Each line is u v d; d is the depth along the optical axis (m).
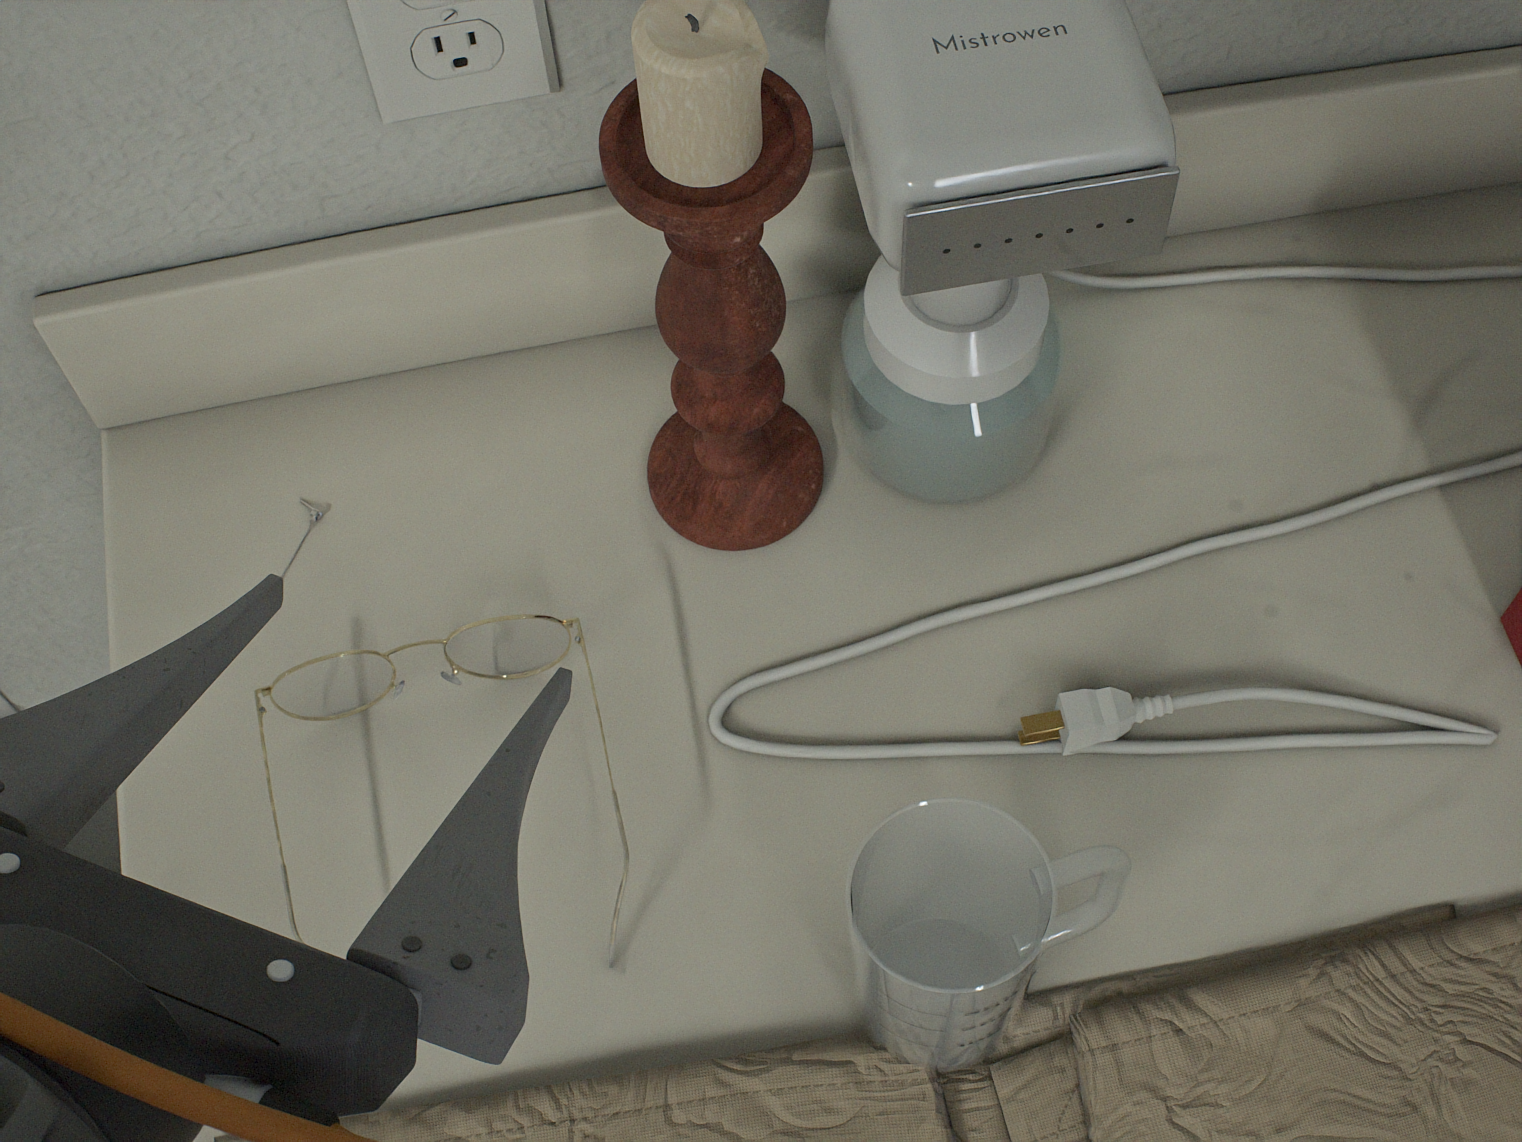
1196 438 0.862
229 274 0.806
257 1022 0.391
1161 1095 0.723
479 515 0.854
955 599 0.830
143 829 0.792
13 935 0.379
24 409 0.878
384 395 0.883
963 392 0.780
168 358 0.841
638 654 0.822
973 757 0.798
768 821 0.788
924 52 0.618
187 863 0.785
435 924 0.427
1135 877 0.773
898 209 0.609
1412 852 0.774
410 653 0.825
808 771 0.797
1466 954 0.745
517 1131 0.724
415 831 0.790
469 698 0.815
